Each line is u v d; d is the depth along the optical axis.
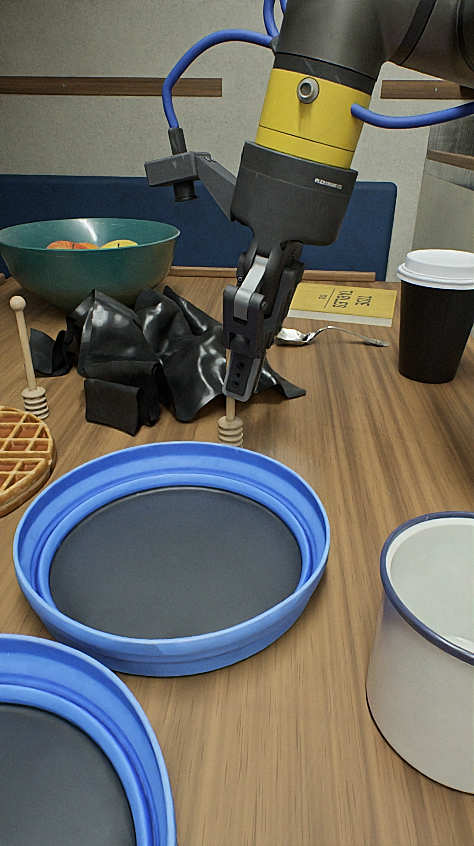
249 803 0.223
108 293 0.719
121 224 0.881
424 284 0.533
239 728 0.251
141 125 1.335
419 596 0.280
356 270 1.404
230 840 0.212
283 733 0.249
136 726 0.229
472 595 0.278
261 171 0.336
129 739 0.230
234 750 0.242
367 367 0.626
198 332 0.661
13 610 0.310
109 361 0.539
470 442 0.480
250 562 0.340
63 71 1.294
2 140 1.373
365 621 0.306
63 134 1.357
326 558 0.303
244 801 0.224
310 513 0.357
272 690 0.268
